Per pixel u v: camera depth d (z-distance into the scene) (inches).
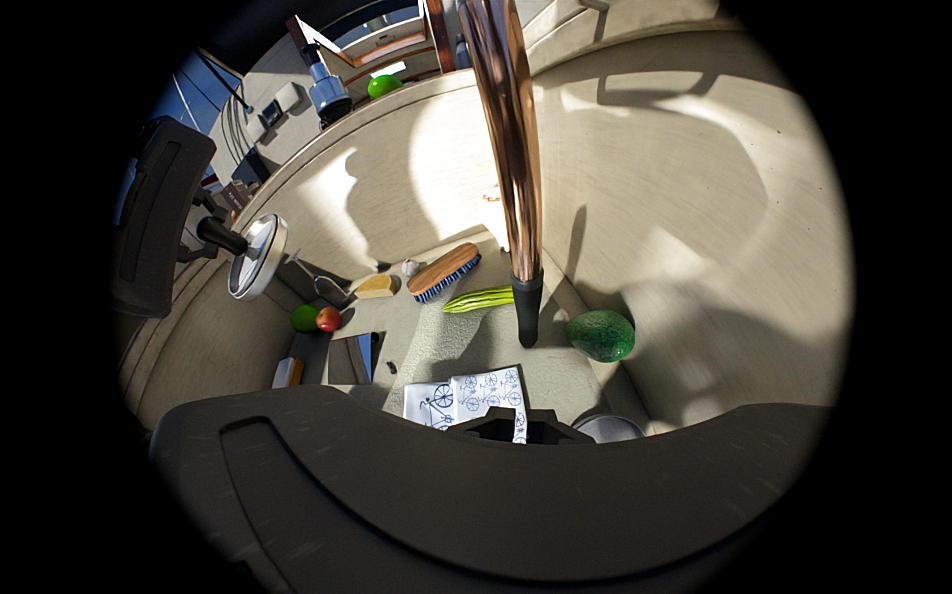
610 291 8.25
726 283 2.28
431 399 9.38
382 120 9.72
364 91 40.24
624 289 7.08
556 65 4.21
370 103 8.58
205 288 6.10
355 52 18.54
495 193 12.66
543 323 11.34
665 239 4.14
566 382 8.62
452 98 9.73
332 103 8.02
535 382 9.10
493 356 10.73
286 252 14.80
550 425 2.38
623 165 4.62
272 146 16.86
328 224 14.70
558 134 7.20
